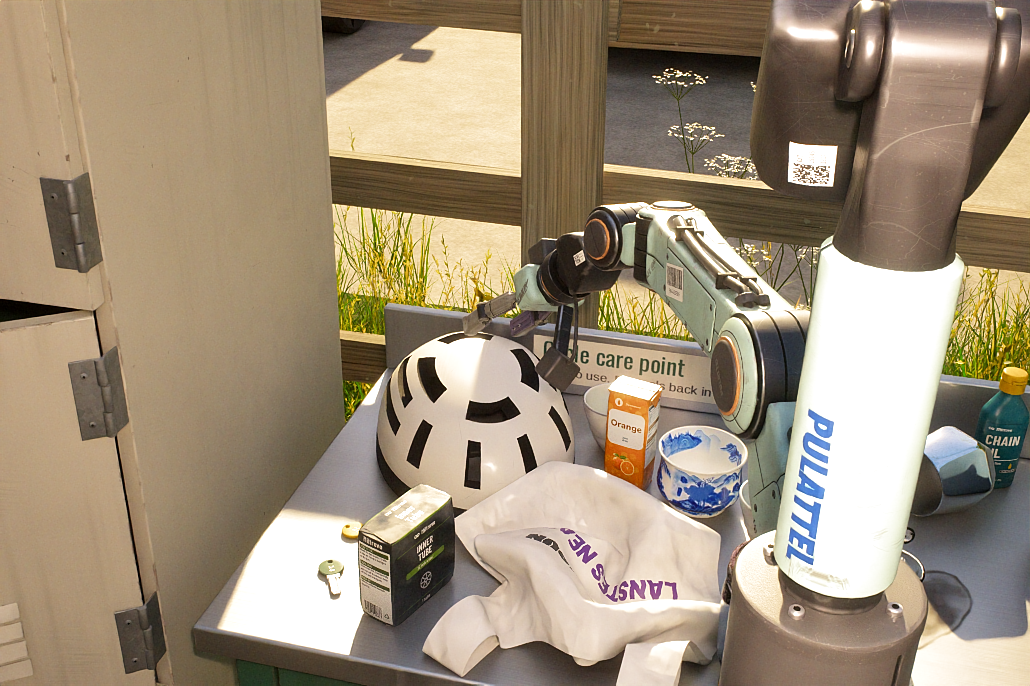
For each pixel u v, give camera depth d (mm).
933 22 232
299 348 1312
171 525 1069
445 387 1144
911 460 276
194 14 988
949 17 231
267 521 1288
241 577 1042
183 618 1117
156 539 1044
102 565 1009
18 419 918
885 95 237
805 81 275
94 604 1023
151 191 958
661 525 1035
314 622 990
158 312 995
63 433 939
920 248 249
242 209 1125
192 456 1091
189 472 1090
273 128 1169
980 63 230
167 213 987
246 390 1189
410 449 1128
